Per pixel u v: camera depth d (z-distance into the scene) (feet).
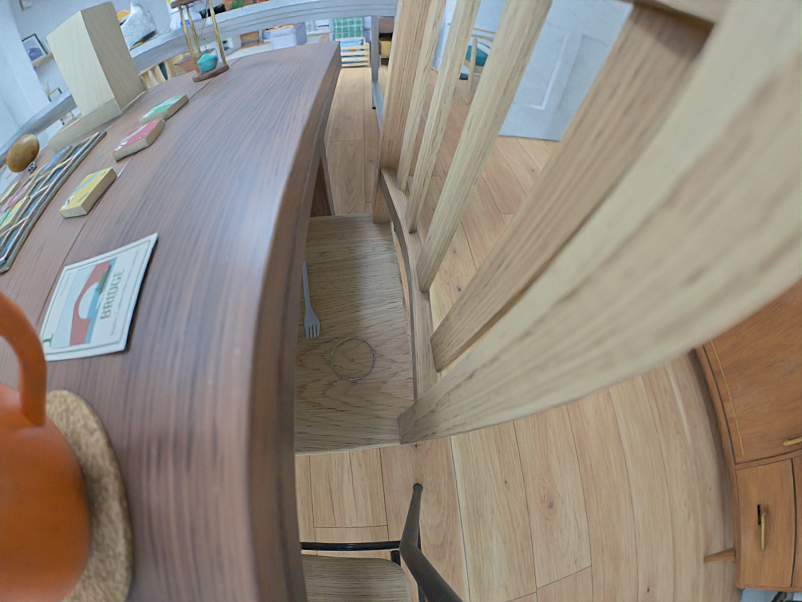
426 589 0.482
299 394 1.139
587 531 1.836
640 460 2.162
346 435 1.064
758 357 1.381
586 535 1.815
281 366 0.364
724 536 1.335
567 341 0.212
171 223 0.381
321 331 1.296
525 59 0.336
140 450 0.207
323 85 0.731
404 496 2.109
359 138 4.891
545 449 2.317
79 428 0.188
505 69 0.368
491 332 0.344
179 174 0.456
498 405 0.325
